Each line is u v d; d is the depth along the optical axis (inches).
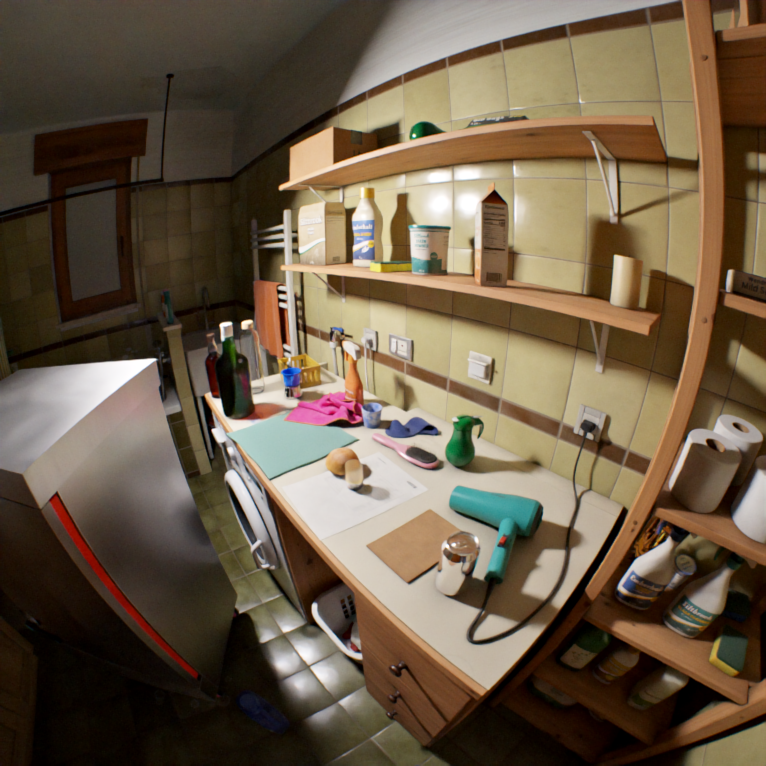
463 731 28.31
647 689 15.70
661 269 20.39
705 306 11.16
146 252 83.71
